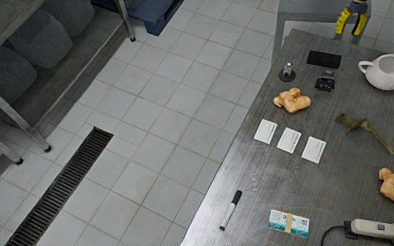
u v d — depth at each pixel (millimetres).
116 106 2379
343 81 1361
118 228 1970
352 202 1134
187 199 2015
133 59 2572
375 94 1321
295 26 2587
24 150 2272
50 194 2172
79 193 2093
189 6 2790
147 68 2519
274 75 1404
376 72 1282
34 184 2149
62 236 1979
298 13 1660
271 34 2571
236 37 2588
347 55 1419
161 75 2477
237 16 2690
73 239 1964
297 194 1161
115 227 1974
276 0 2734
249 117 1319
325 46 1452
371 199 1135
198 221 1145
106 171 2148
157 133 2247
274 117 1310
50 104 2158
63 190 2188
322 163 1206
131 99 2397
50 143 2281
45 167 2199
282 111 1320
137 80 2473
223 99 2332
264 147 1253
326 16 1647
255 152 1247
